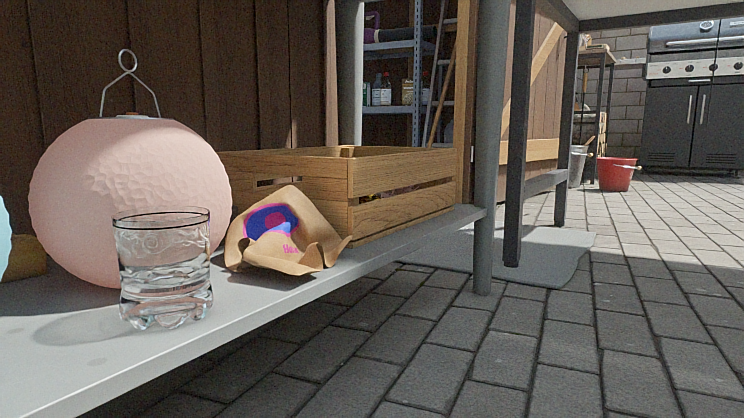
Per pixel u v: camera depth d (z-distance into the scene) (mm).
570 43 1759
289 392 694
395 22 3575
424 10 3449
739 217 2072
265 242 585
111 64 767
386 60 3655
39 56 674
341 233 702
